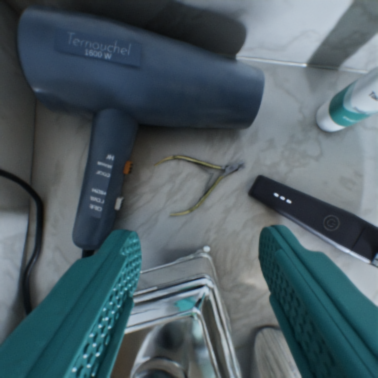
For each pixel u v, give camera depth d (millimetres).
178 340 142
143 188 237
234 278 241
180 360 143
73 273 65
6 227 214
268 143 230
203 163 228
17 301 239
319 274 61
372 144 228
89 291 58
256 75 174
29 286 241
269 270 90
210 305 147
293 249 74
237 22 180
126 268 83
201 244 240
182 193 236
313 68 224
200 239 239
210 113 180
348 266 237
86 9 186
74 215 241
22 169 225
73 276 63
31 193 221
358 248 210
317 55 208
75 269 66
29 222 242
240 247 239
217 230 238
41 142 236
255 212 236
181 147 233
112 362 62
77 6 184
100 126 176
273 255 83
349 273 238
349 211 233
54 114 234
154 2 170
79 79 153
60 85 156
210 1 163
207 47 216
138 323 144
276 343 211
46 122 234
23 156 224
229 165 233
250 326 245
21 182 204
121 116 175
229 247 239
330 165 230
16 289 235
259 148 231
